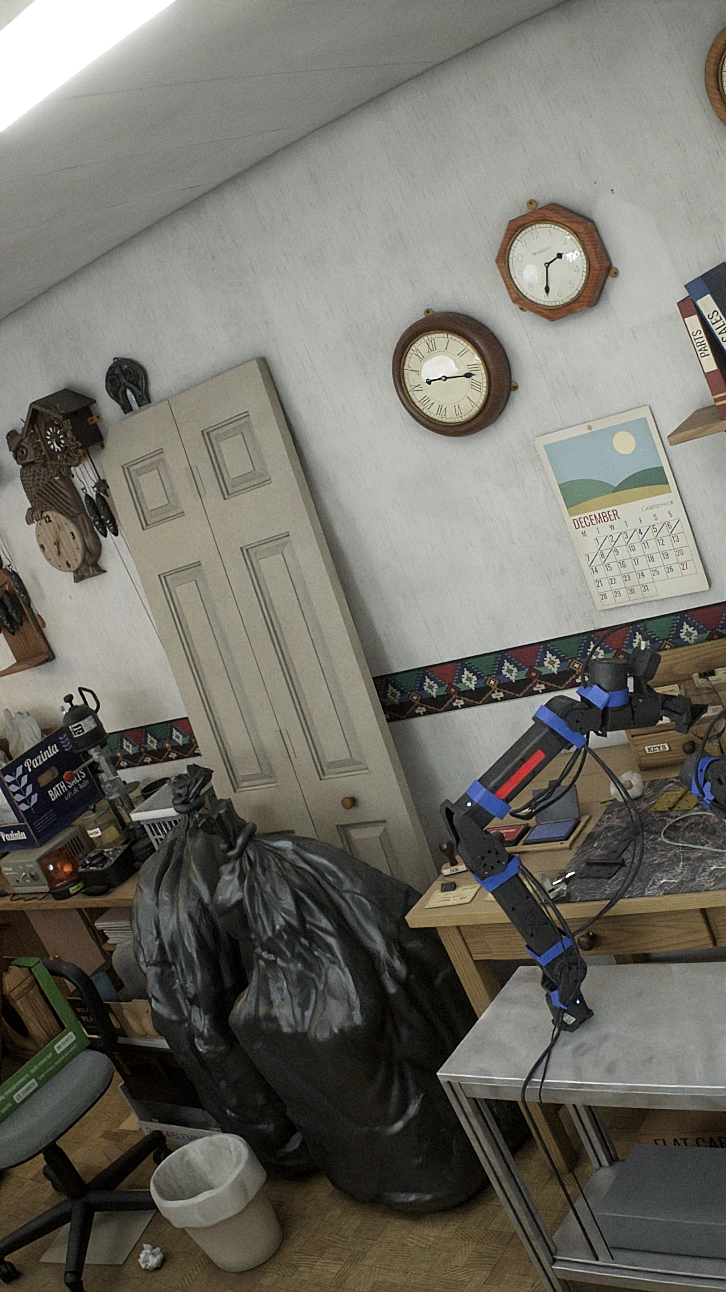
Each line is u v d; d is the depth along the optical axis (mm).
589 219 2285
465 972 2431
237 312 2815
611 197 2242
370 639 3024
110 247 2871
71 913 3550
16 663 3755
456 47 2178
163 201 2570
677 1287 1938
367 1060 2432
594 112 2182
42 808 3633
